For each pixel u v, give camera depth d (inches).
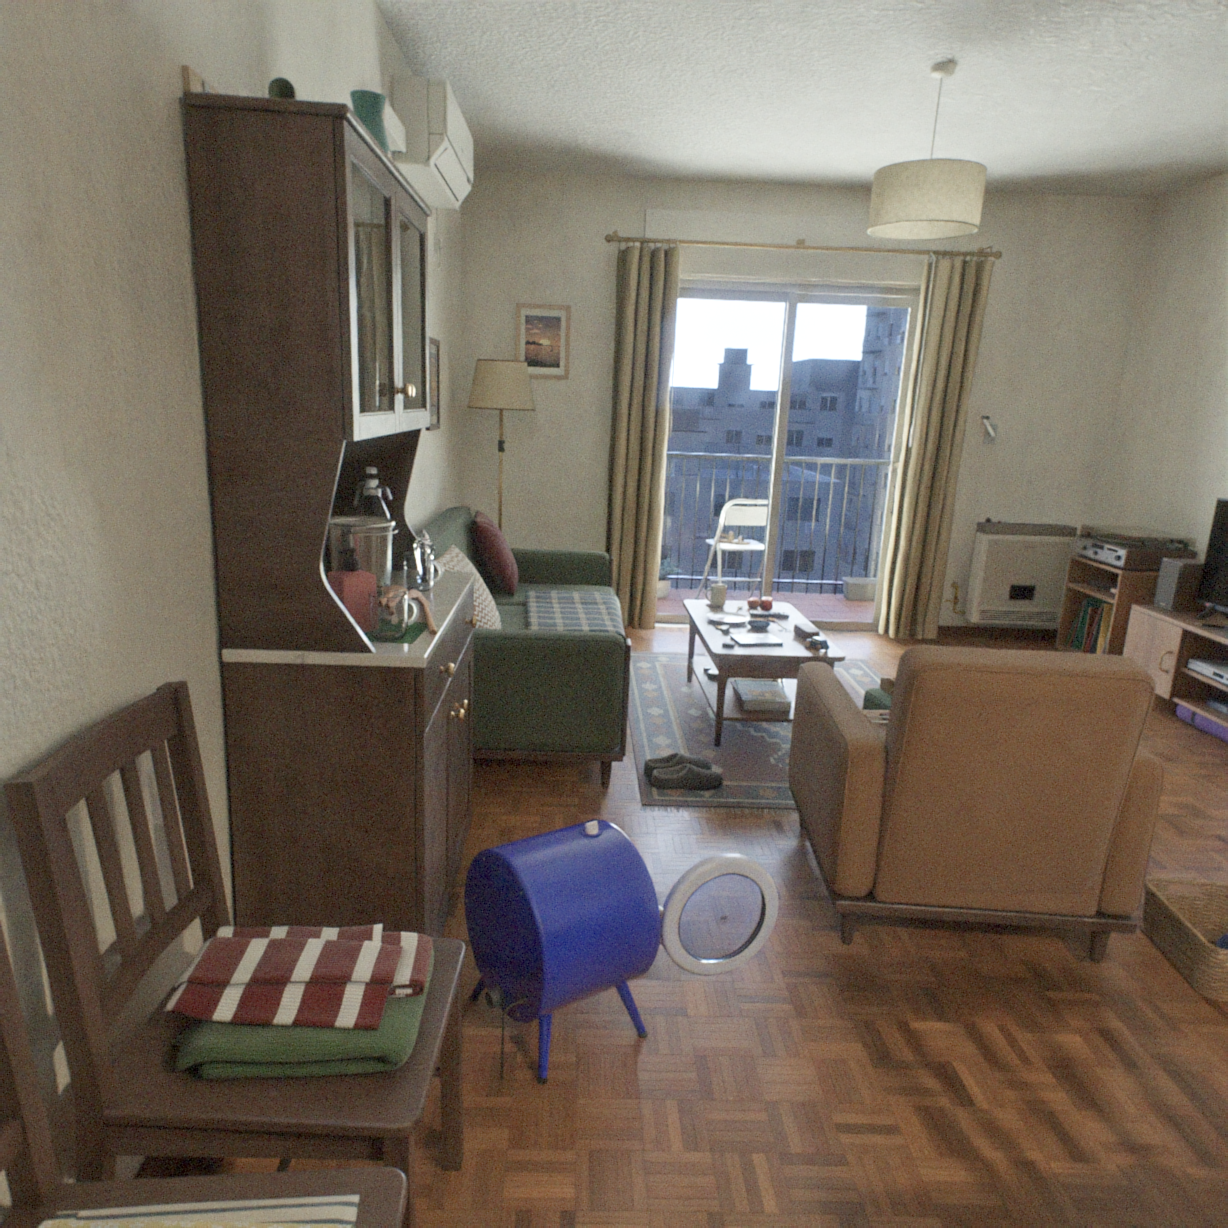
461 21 124.30
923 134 165.92
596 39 128.12
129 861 59.67
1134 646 180.01
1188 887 112.62
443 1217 63.46
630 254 201.19
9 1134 41.27
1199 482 190.19
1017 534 219.59
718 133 169.42
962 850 90.95
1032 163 183.00
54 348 49.45
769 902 83.41
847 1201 66.15
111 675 56.39
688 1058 79.25
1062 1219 65.83
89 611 53.63
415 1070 51.77
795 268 209.22
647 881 78.89
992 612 223.93
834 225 207.34
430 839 81.32
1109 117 154.32
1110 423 220.67
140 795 55.14
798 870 111.73
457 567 133.18
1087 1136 73.31
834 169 191.75
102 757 51.38
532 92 151.27
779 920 100.78
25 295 46.89
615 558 216.10
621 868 78.46
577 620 159.09
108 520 55.42
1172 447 199.02
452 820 95.17
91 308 52.99
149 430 60.27
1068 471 223.08
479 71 142.80
